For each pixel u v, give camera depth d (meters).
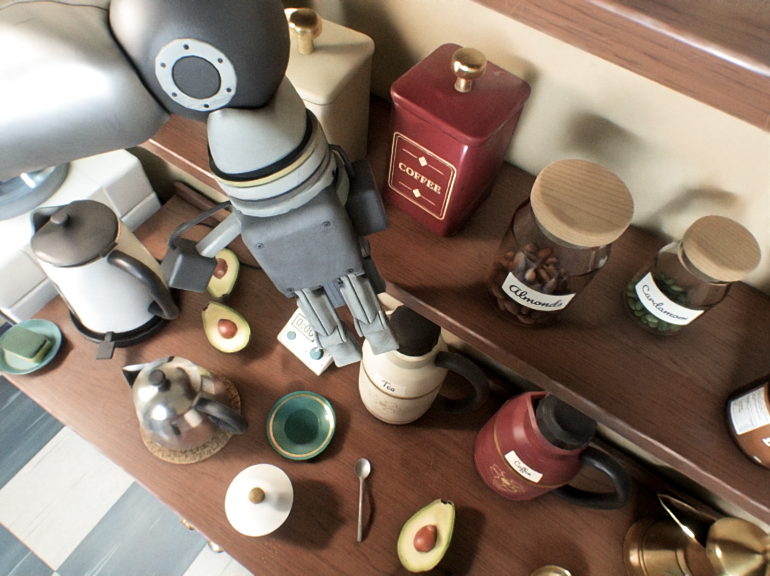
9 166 0.230
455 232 0.470
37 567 1.416
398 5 0.473
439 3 0.449
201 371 0.750
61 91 0.202
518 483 0.694
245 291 0.952
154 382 0.677
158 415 0.685
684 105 0.396
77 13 0.205
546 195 0.335
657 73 0.197
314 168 0.263
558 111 0.460
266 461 0.801
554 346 0.425
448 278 0.451
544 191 0.337
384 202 0.489
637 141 0.439
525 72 0.451
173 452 0.788
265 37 0.207
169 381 0.700
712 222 0.376
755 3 0.197
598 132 0.453
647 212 0.485
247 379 0.866
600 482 0.829
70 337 0.878
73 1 0.210
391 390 0.709
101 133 0.218
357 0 0.494
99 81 0.200
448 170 0.402
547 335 0.430
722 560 0.591
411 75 0.393
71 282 0.738
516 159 0.527
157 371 0.685
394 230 0.473
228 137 0.224
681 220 0.471
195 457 0.787
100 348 0.830
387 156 0.442
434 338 0.651
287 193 0.262
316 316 0.334
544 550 0.770
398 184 0.456
